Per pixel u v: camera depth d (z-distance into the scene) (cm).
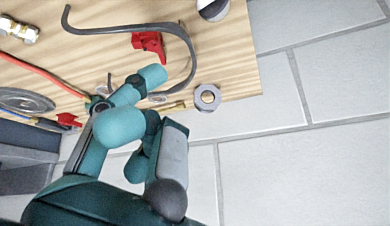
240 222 41.9
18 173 73.7
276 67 51.5
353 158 38.5
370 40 45.2
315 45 49.8
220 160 48.4
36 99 45.3
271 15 58.2
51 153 68.7
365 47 45.0
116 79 40.9
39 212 6.9
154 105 53.1
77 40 30.7
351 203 36.2
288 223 38.7
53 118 58.2
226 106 53.0
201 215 45.5
